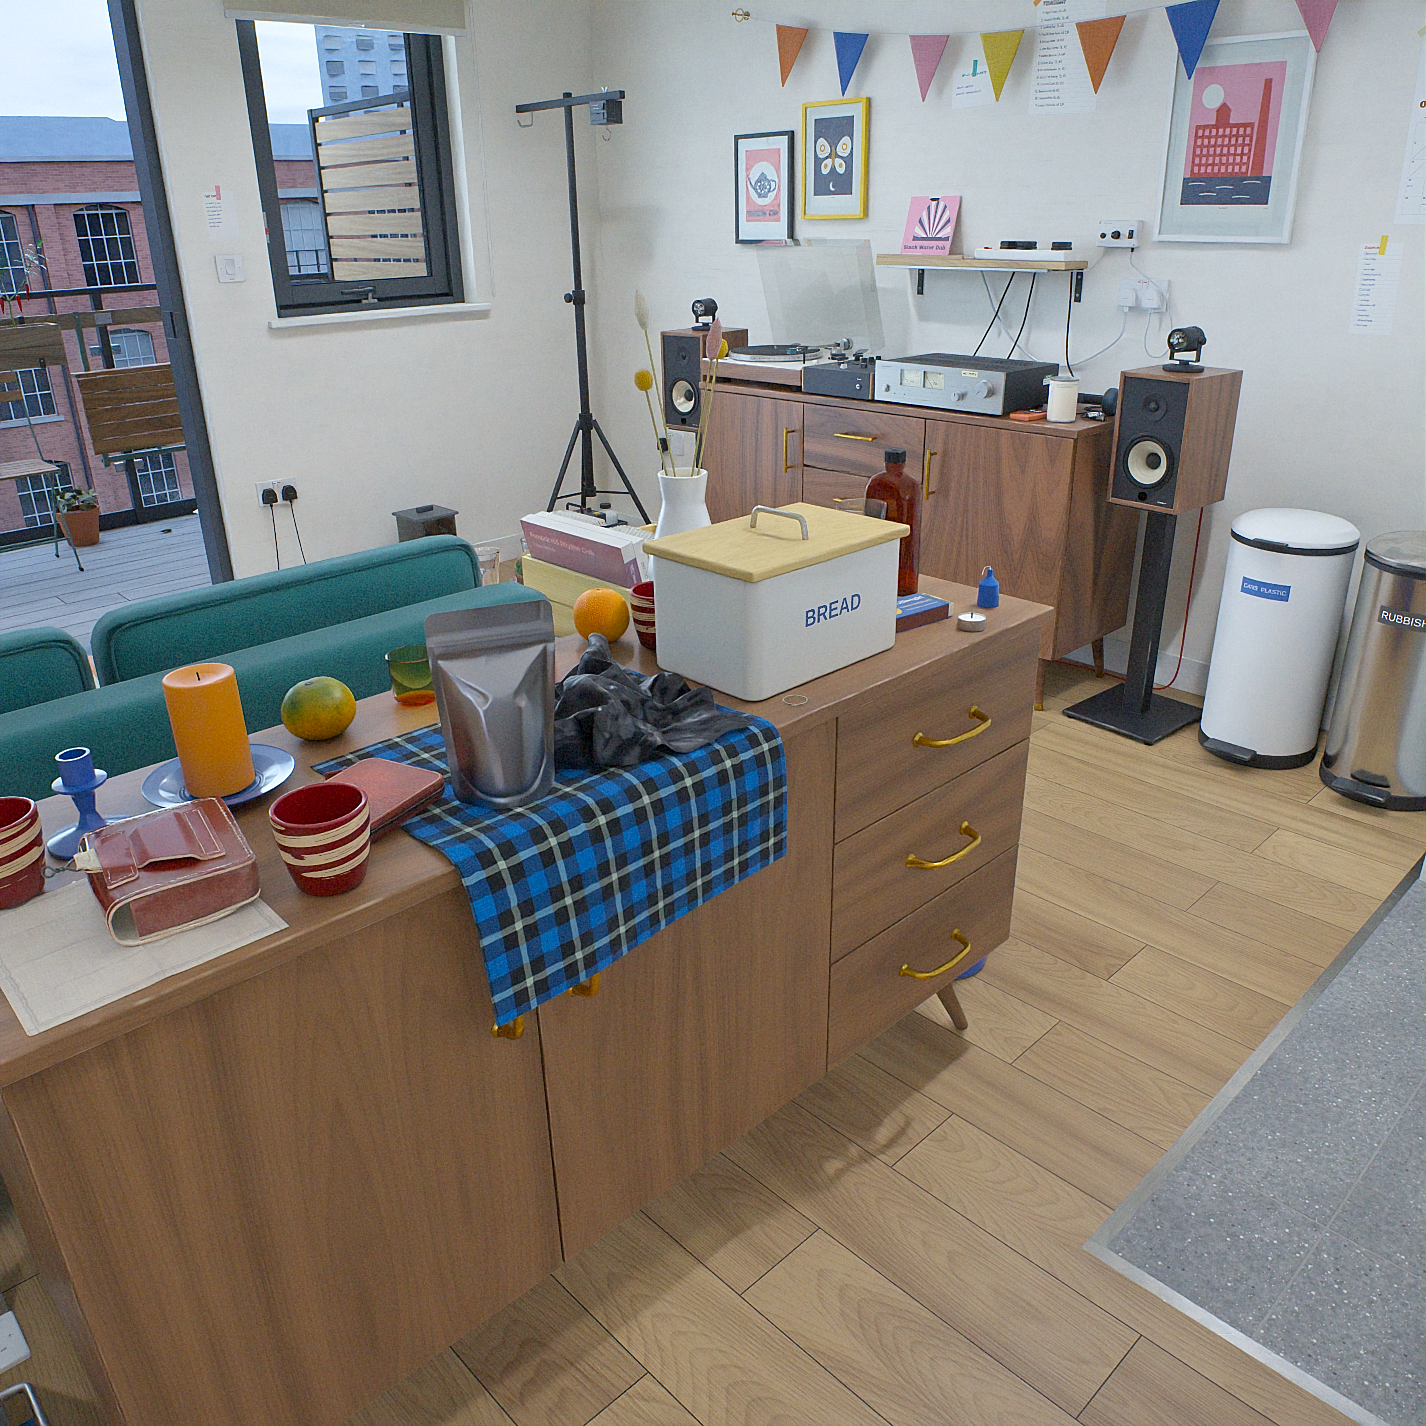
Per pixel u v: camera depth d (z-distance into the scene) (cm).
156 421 531.0
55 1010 83.7
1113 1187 165.0
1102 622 326.8
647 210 440.3
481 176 420.3
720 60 392.8
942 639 153.5
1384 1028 195.2
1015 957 217.2
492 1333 145.0
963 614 158.7
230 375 378.2
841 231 377.5
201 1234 95.4
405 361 420.5
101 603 434.0
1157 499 283.4
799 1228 159.7
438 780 112.7
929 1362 140.0
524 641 108.4
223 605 171.1
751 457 372.3
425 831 107.6
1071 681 343.2
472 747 109.3
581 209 454.0
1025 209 328.2
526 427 465.3
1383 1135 172.3
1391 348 270.2
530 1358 141.6
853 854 148.7
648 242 445.0
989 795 169.8
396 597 188.5
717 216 415.1
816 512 151.8
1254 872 242.8
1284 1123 175.5
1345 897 233.0
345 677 167.9
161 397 530.2
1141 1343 141.4
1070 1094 182.9
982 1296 148.6
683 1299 149.3
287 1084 97.4
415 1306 115.8
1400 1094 180.3
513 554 476.7
